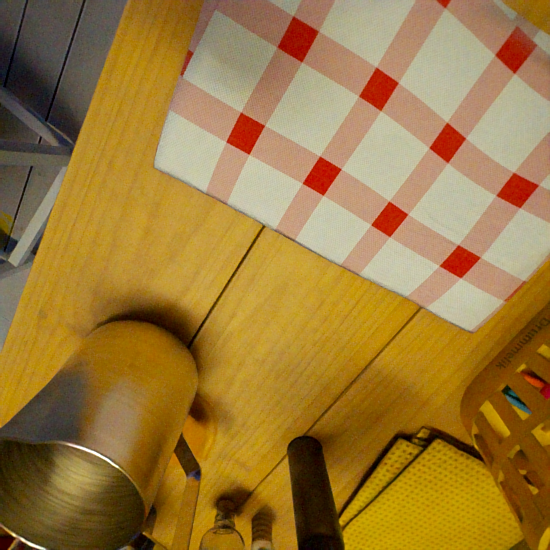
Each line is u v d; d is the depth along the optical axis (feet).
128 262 0.727
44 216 3.133
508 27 0.525
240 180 0.632
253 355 0.806
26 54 3.010
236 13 0.530
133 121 0.619
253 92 0.570
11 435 0.447
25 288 0.761
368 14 0.523
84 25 2.910
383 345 0.780
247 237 0.694
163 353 0.676
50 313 0.784
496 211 0.617
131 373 0.586
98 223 0.696
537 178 0.588
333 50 0.545
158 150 0.618
